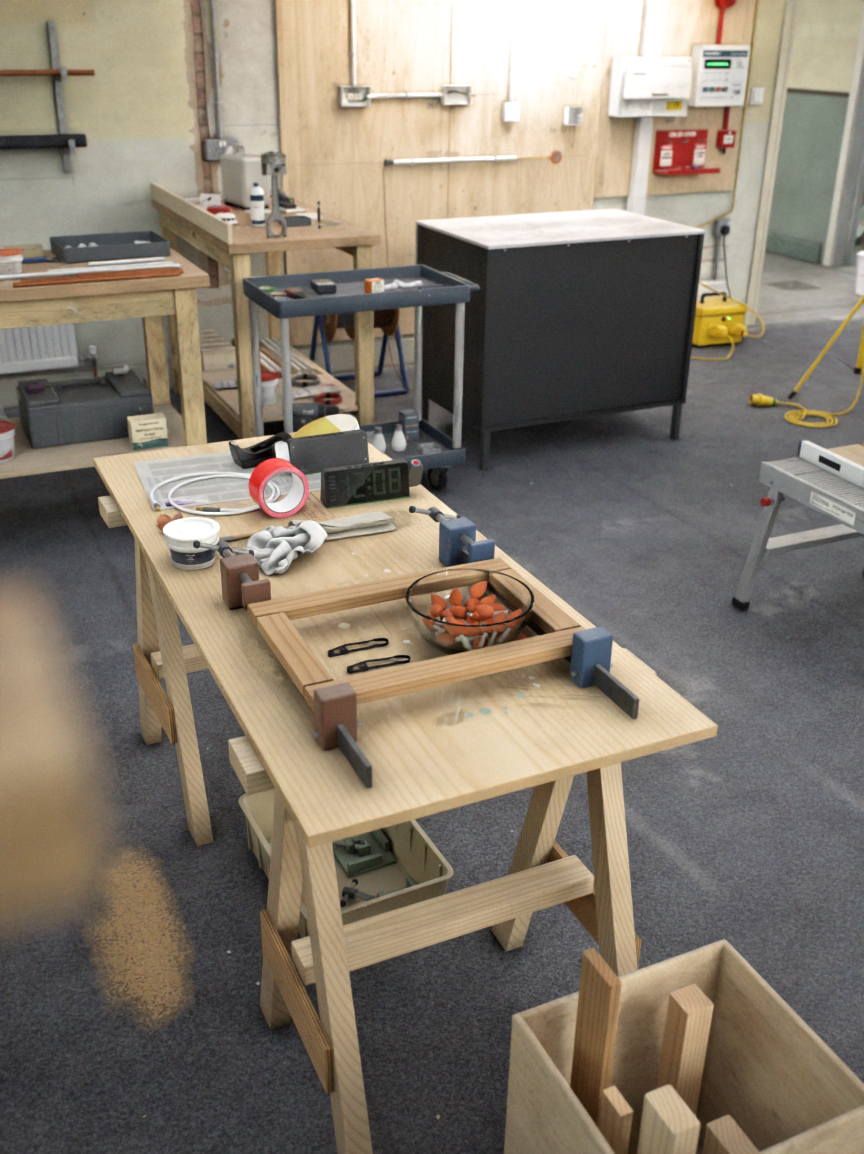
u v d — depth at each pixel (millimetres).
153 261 3851
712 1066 1778
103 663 3235
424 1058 2017
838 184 8508
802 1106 1585
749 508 4340
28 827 119
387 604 1948
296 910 1858
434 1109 1922
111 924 2304
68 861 123
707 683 3180
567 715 1643
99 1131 1876
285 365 3917
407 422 4492
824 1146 1424
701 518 4245
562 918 2337
